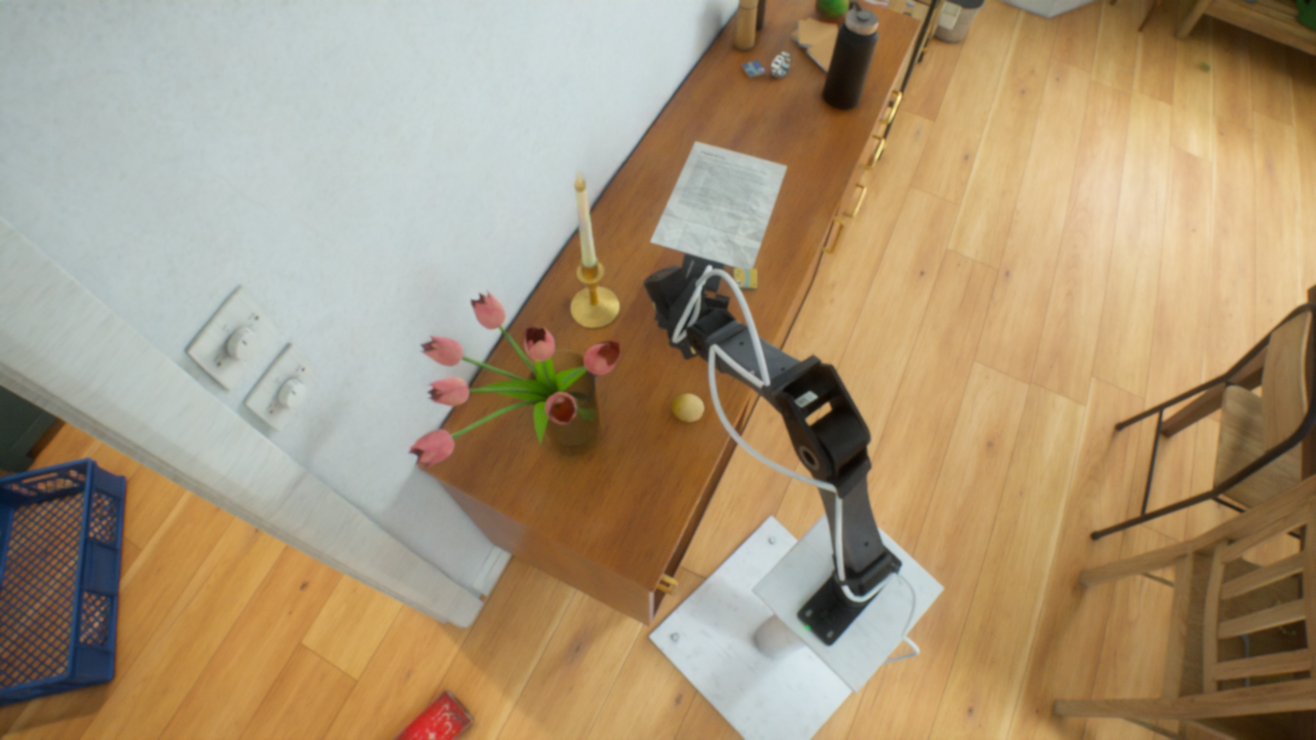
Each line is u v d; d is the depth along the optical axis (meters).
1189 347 2.263
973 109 2.788
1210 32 3.180
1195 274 2.418
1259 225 2.553
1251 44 3.154
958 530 1.948
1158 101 2.886
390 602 1.815
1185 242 2.491
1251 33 3.202
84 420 0.547
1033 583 1.874
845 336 2.247
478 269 1.129
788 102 1.626
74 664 1.558
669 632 1.792
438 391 0.892
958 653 1.784
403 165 0.838
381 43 0.710
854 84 1.550
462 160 0.954
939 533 1.943
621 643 1.787
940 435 2.089
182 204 0.563
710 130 1.573
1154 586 1.868
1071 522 1.961
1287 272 2.442
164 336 0.599
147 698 1.657
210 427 0.676
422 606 1.471
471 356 1.233
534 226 1.256
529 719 1.688
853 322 2.273
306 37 0.614
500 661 1.755
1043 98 2.847
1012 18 3.121
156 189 0.533
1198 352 2.254
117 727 1.618
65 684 1.587
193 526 1.887
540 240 1.304
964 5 2.970
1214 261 2.452
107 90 0.460
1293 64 3.095
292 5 0.582
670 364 1.286
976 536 1.940
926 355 2.221
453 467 1.181
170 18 0.481
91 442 1.996
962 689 1.739
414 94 0.799
